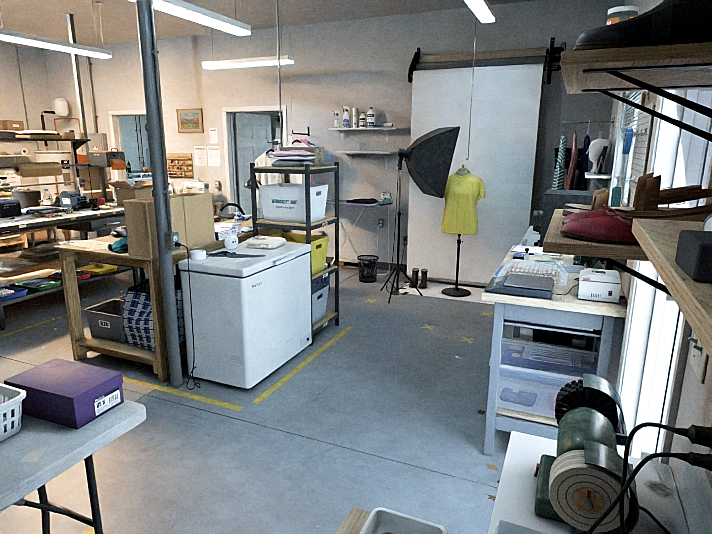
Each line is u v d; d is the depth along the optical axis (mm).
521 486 1103
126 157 9837
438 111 5478
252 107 6788
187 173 7480
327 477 2458
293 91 6508
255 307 3223
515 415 2569
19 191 5791
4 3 5355
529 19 5240
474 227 5202
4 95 7651
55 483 2408
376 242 6498
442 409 3093
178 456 2619
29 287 4760
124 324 3630
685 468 1060
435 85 5432
